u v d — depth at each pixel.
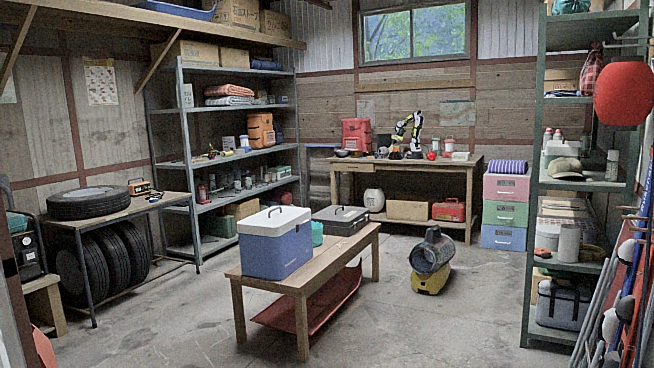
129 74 3.390
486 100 4.012
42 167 2.809
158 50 3.423
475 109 4.074
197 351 2.334
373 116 4.572
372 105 4.551
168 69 3.376
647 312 1.082
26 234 2.331
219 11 3.774
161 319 2.709
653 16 1.698
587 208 2.973
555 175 2.109
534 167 2.023
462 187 4.290
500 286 2.985
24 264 2.310
